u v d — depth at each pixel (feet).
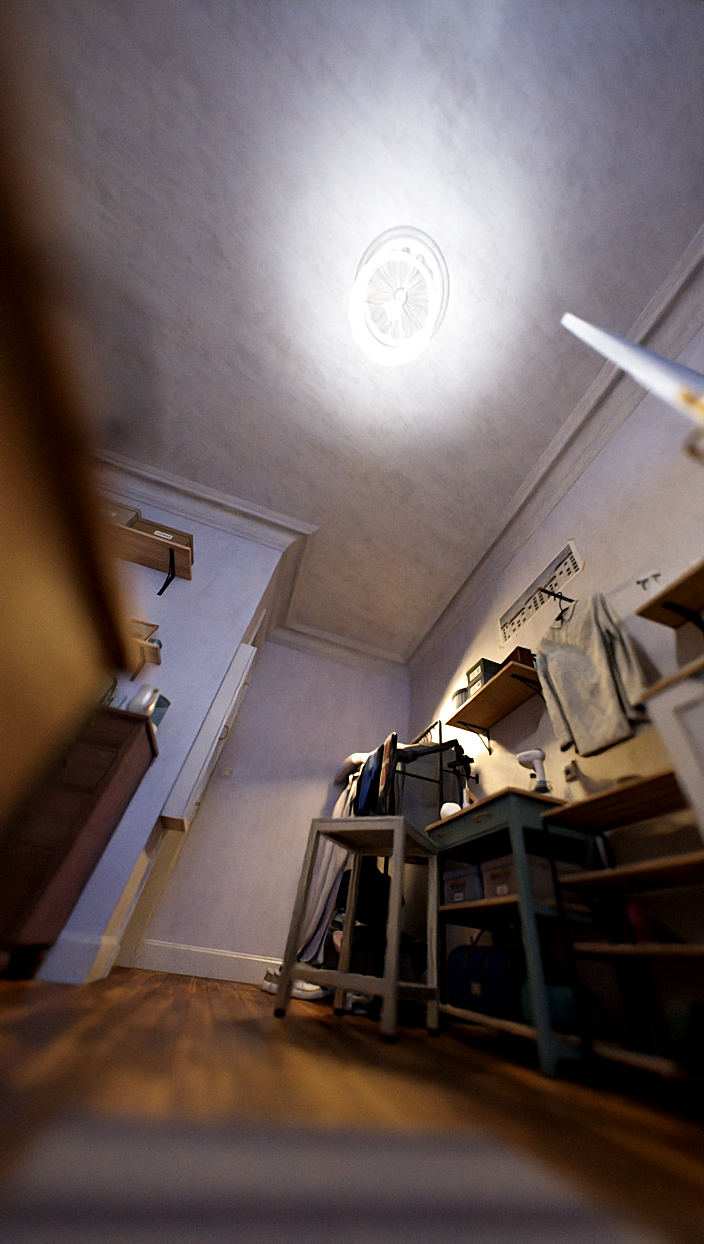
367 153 5.643
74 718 1.378
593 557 6.964
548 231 6.015
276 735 11.689
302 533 10.685
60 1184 1.033
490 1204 1.244
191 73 5.297
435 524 10.142
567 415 7.888
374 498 9.782
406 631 13.458
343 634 13.978
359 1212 1.104
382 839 6.176
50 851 4.102
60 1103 1.530
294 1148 1.413
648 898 4.284
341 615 13.224
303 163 5.784
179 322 7.458
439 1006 4.956
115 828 5.463
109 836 5.317
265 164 5.834
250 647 8.355
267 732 11.652
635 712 4.435
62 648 1.174
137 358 8.011
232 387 8.218
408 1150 1.534
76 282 0.673
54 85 5.507
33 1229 0.872
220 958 8.131
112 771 4.745
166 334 7.631
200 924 8.400
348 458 9.084
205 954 8.092
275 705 12.306
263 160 5.807
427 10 4.753
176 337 7.650
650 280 6.290
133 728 5.140
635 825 4.683
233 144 5.724
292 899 9.245
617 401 7.452
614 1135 2.148
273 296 6.998
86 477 0.943
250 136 5.649
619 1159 1.824
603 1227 1.214
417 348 5.811
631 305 6.540
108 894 5.099
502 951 4.788
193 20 4.990
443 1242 1.031
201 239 6.539
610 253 6.115
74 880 4.572
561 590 7.567
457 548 10.627
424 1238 1.035
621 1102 2.899
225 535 10.287
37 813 4.257
